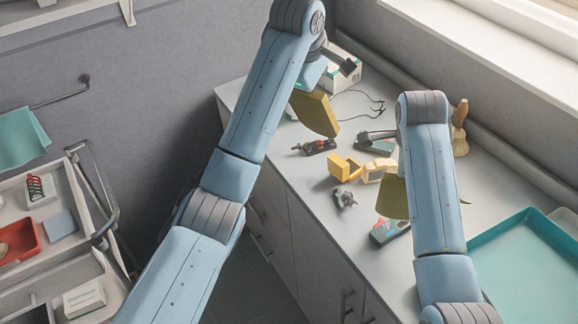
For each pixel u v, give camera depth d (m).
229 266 1.990
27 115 1.202
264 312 1.825
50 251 1.117
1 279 1.044
